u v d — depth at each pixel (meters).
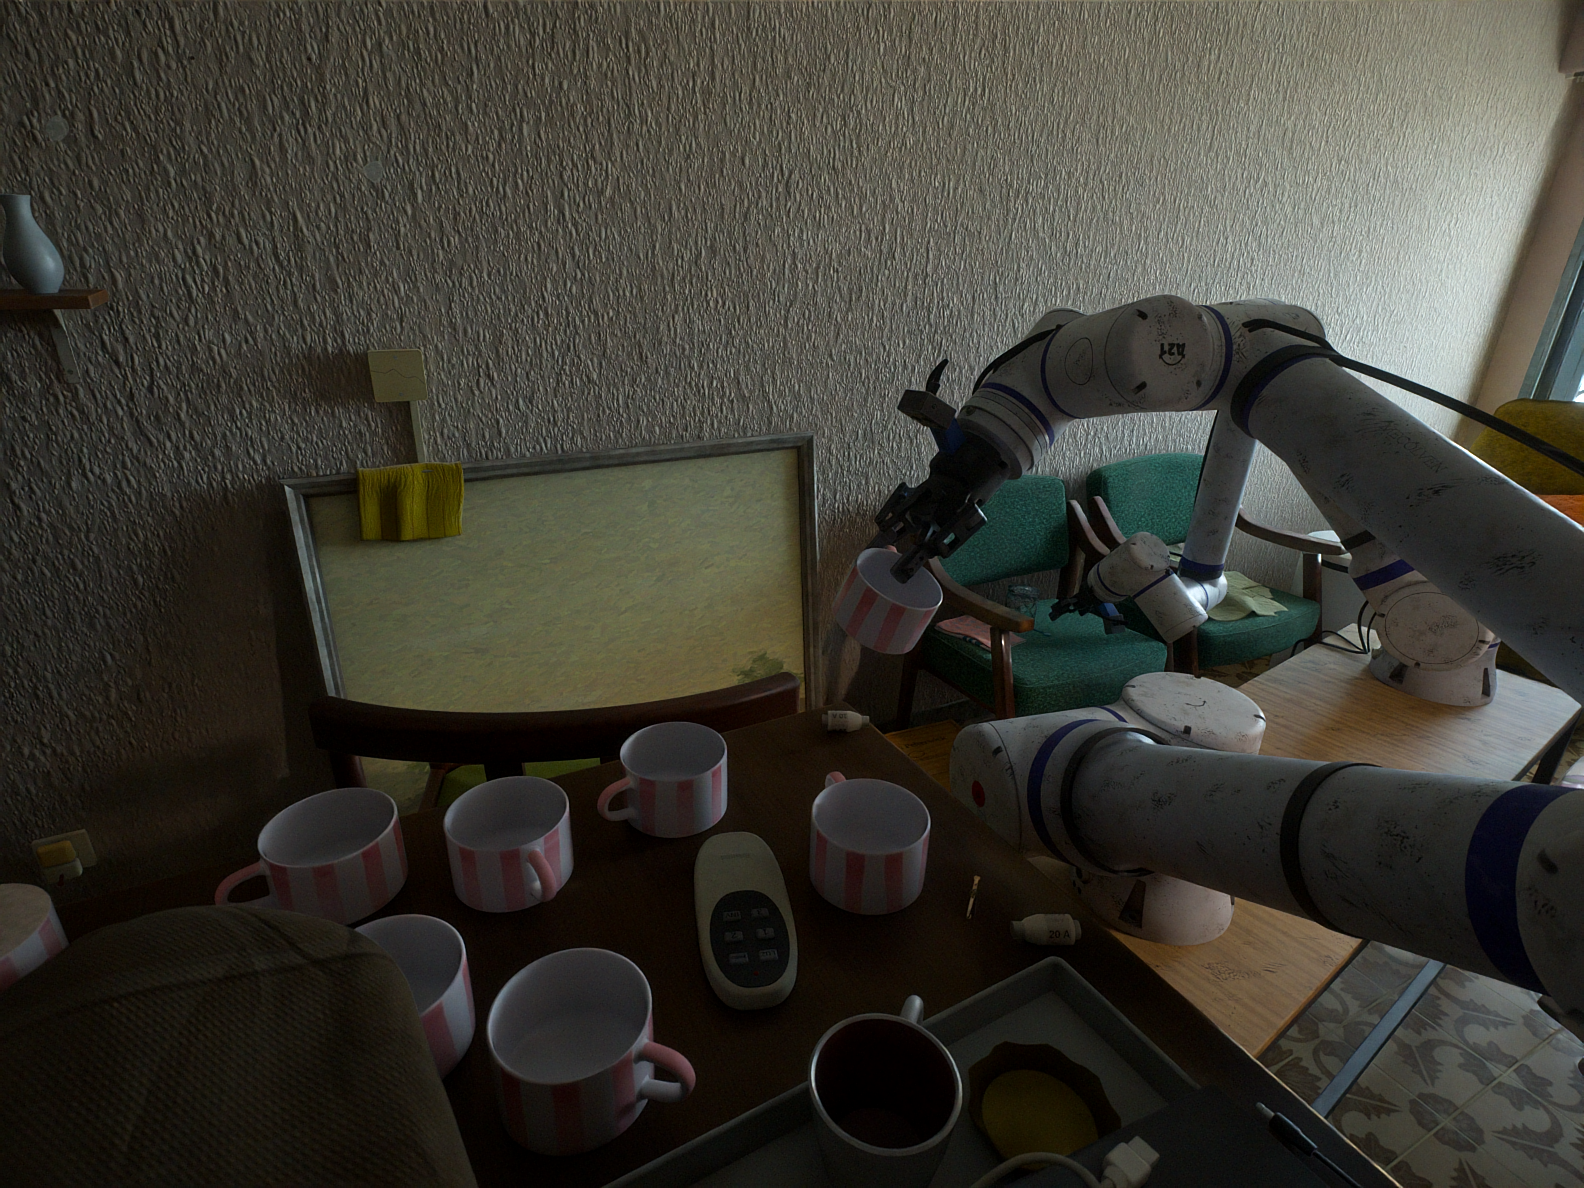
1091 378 0.780
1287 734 1.478
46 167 1.265
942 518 0.873
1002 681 1.923
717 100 1.672
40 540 1.420
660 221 1.704
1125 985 0.604
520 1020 0.536
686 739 0.807
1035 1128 0.489
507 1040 0.524
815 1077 0.451
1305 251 2.651
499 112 1.508
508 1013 0.523
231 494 1.524
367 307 1.519
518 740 1.032
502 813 0.724
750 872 0.673
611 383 1.774
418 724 1.032
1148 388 0.742
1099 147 2.143
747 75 1.682
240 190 1.379
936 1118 0.465
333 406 1.550
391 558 1.653
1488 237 3.089
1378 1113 1.499
